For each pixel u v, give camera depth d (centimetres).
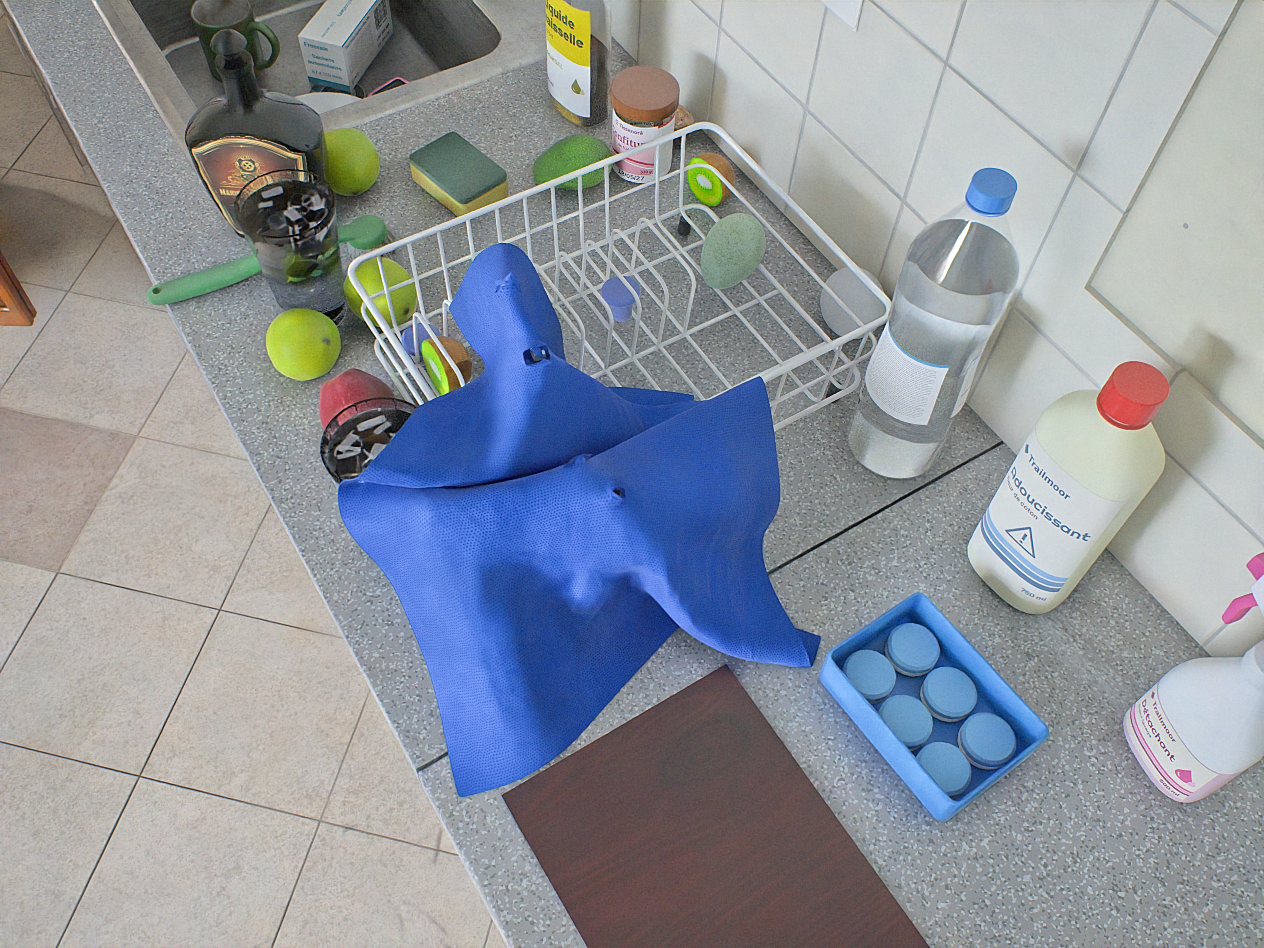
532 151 127.9
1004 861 85.9
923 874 85.2
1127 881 85.4
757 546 95.3
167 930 166.1
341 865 172.1
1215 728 81.1
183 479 209.2
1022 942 82.7
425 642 87.9
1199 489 89.1
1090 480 81.9
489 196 121.2
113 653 189.8
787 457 105.9
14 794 176.3
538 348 86.8
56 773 178.3
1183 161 78.3
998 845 86.6
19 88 267.7
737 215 110.7
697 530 87.3
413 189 123.8
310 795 177.8
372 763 181.0
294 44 163.7
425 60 162.8
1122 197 83.2
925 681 91.8
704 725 90.8
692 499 86.9
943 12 90.6
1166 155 79.3
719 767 88.9
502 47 137.6
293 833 174.5
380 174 124.9
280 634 192.8
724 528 89.0
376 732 183.9
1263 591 74.4
